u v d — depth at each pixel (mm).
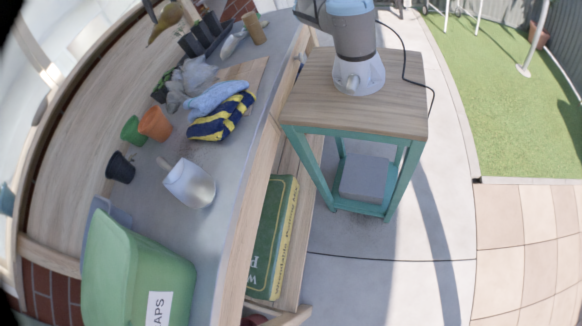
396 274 921
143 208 400
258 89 466
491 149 1046
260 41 572
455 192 1016
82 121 355
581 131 726
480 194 960
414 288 861
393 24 1902
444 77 1406
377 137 416
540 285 550
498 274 726
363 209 990
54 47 911
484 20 1715
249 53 572
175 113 536
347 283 964
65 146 299
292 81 621
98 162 432
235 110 419
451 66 1437
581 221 514
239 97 412
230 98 411
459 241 894
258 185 462
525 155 938
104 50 391
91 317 133
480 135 1110
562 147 809
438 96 1330
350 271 989
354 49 354
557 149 829
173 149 458
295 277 811
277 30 608
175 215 363
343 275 988
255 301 793
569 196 655
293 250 868
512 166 949
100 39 292
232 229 334
